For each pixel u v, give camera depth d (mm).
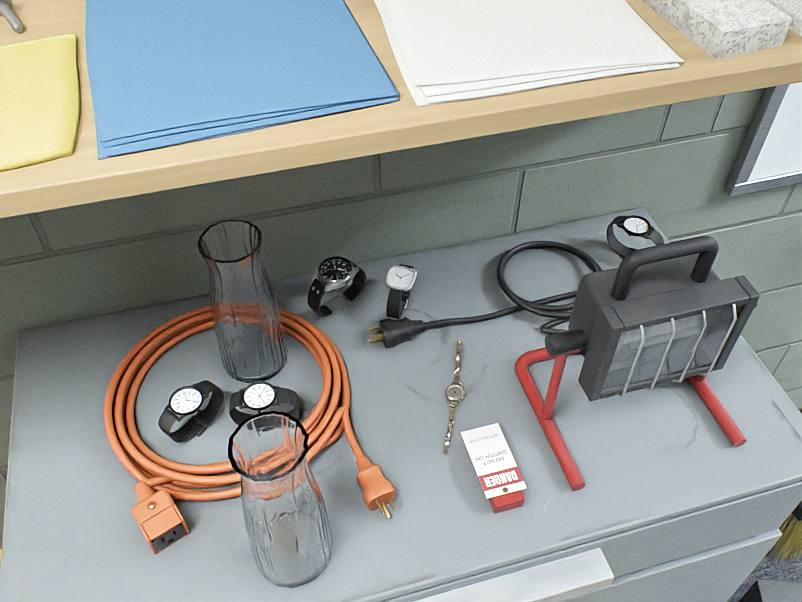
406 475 840
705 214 1210
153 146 480
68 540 787
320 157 501
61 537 789
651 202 1152
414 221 1042
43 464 847
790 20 558
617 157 1063
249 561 773
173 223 930
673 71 549
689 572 977
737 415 895
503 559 775
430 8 596
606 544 823
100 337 972
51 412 894
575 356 954
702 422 888
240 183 915
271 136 493
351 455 857
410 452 859
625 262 723
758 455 858
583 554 818
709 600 1105
